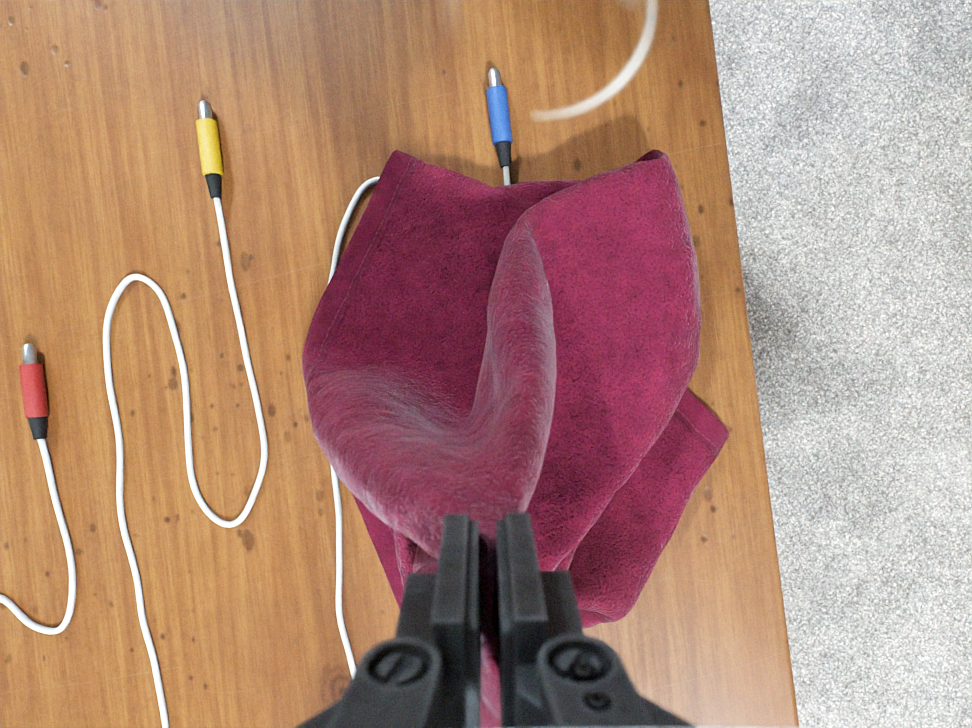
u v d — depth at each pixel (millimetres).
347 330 284
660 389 261
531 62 285
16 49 293
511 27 285
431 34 287
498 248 272
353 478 194
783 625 282
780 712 282
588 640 96
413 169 279
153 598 292
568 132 285
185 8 290
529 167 285
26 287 293
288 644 290
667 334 260
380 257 284
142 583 292
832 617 1126
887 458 1122
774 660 282
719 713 283
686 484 274
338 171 288
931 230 1118
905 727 1122
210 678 291
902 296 1120
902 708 1122
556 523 261
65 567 293
